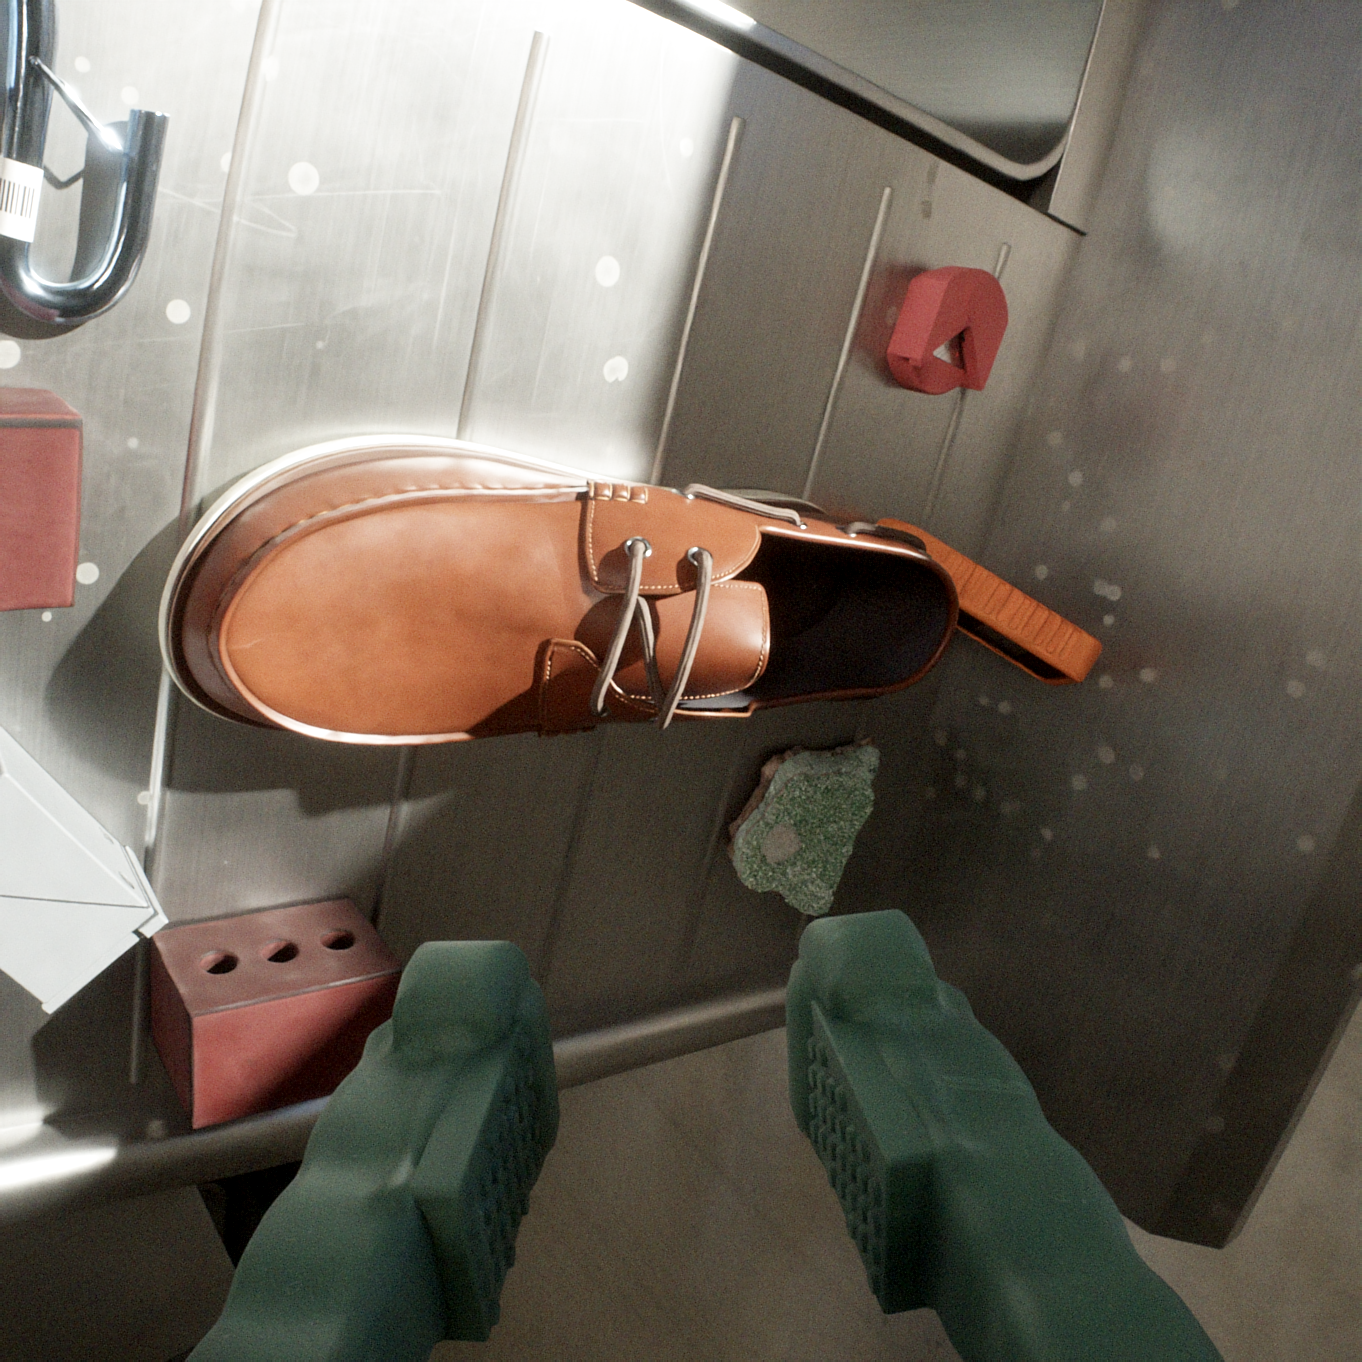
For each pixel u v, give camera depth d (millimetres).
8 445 254
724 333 440
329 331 344
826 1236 759
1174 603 522
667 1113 895
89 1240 497
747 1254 821
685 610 360
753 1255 816
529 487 361
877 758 589
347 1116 120
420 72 331
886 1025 128
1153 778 530
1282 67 473
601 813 496
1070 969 563
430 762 428
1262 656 490
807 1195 774
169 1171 395
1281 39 473
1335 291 460
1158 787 528
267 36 298
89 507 319
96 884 317
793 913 618
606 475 430
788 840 537
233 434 338
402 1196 106
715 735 524
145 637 344
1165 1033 523
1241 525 497
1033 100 532
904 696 608
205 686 329
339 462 346
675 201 404
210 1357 88
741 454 469
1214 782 507
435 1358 1223
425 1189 107
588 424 416
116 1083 393
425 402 373
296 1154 432
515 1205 126
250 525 321
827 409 490
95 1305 512
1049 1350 86
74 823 321
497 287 372
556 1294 1024
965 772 613
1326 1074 508
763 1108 809
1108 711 548
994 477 585
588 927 518
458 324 370
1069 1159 107
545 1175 1037
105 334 304
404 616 340
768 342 456
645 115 383
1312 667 472
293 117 313
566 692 362
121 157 289
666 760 510
